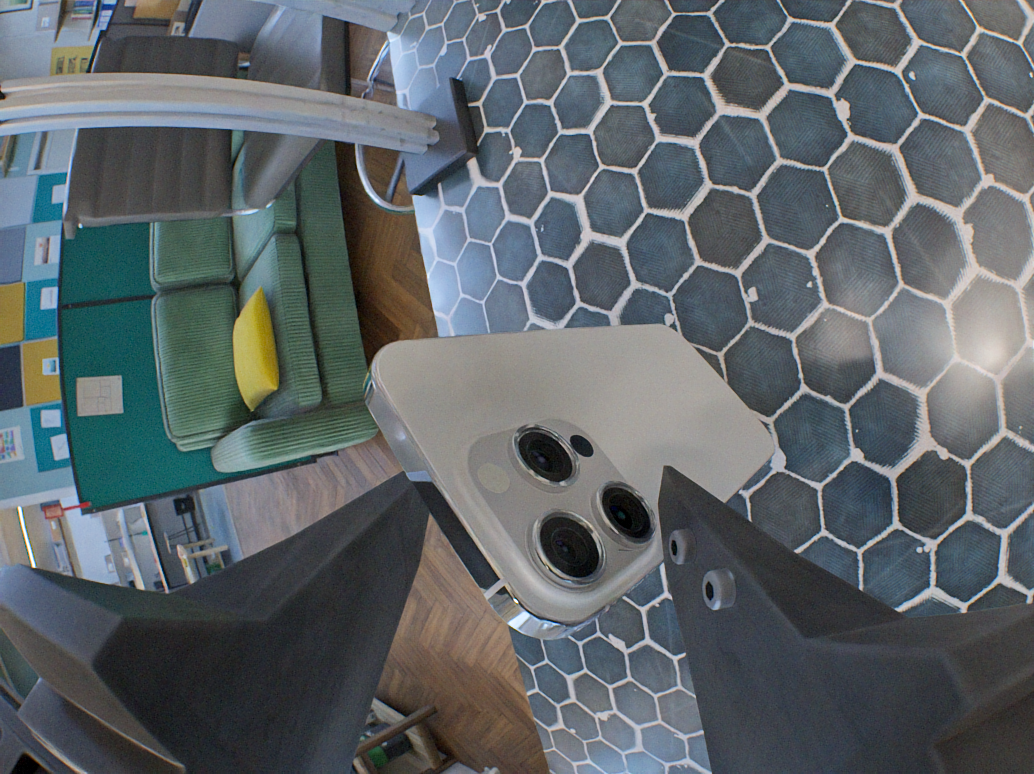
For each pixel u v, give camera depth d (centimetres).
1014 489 11.2
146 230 158.5
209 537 575.8
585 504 9.7
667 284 20.5
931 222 12.6
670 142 19.1
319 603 5.9
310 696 5.5
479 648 163.5
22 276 273.9
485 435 9.7
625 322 22.2
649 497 11.3
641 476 11.7
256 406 150.1
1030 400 10.6
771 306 17.6
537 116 23.6
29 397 275.2
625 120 20.3
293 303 137.7
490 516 8.4
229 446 138.3
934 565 13.7
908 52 11.1
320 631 5.9
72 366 130.9
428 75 28.9
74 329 132.5
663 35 18.0
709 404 16.8
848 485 16.2
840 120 14.0
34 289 283.6
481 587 8.2
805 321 16.7
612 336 16.5
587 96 21.4
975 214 11.2
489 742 172.8
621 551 9.3
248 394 140.7
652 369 16.3
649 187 20.2
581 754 28.3
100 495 133.0
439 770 187.7
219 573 5.5
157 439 155.1
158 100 14.8
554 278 24.6
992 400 11.8
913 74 11.3
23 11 146.7
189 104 16.0
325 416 141.6
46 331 293.6
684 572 8.1
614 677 25.5
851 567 16.2
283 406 143.6
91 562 509.5
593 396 13.1
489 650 159.6
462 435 9.7
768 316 17.7
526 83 23.7
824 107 14.3
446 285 30.2
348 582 6.7
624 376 14.9
